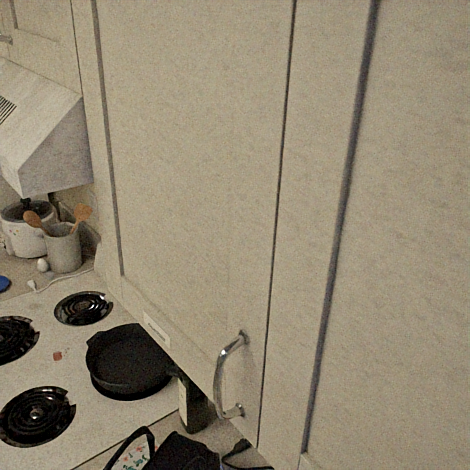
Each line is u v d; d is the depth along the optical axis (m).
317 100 0.376
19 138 0.800
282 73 0.397
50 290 1.708
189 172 0.578
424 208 0.337
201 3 0.467
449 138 0.308
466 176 0.306
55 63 0.809
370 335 0.415
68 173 0.801
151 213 0.697
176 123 0.569
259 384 0.577
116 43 0.631
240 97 0.449
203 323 0.667
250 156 0.463
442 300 0.347
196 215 0.595
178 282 0.693
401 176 0.344
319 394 0.499
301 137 0.401
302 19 0.364
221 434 1.192
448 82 0.298
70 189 2.004
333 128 0.371
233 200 0.507
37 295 1.680
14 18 0.927
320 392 0.497
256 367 0.571
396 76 0.324
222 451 1.150
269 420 0.583
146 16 0.553
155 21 0.541
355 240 0.397
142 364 1.369
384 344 0.405
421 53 0.306
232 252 0.539
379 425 0.440
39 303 1.640
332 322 0.450
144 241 0.748
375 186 0.365
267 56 0.405
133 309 0.857
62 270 1.795
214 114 0.503
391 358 0.403
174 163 0.601
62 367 1.380
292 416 0.539
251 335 0.558
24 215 1.664
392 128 0.339
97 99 0.713
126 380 1.315
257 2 0.396
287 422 0.551
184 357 0.736
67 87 0.797
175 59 0.531
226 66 0.464
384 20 0.319
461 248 0.323
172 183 0.620
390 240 0.368
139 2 0.556
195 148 0.552
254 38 0.411
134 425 1.210
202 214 0.583
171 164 0.608
